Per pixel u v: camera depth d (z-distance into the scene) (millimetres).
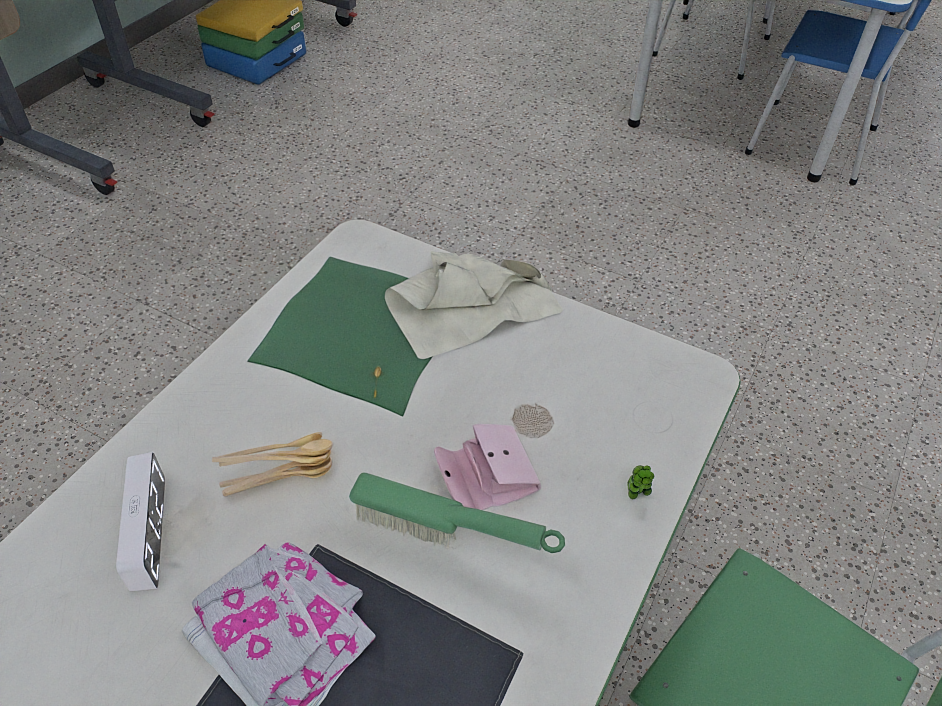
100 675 1006
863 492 1950
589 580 1098
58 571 1097
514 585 1092
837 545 1855
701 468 1224
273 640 1000
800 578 1800
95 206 2636
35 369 2173
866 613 1748
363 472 1134
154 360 2200
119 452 1227
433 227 2589
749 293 2405
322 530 1143
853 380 2185
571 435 1259
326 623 1029
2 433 2032
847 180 2785
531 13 3573
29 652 1024
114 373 2167
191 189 2703
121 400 2107
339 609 1041
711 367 1356
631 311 2349
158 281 2406
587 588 1091
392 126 2968
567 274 2450
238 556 1115
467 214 2635
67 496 1175
